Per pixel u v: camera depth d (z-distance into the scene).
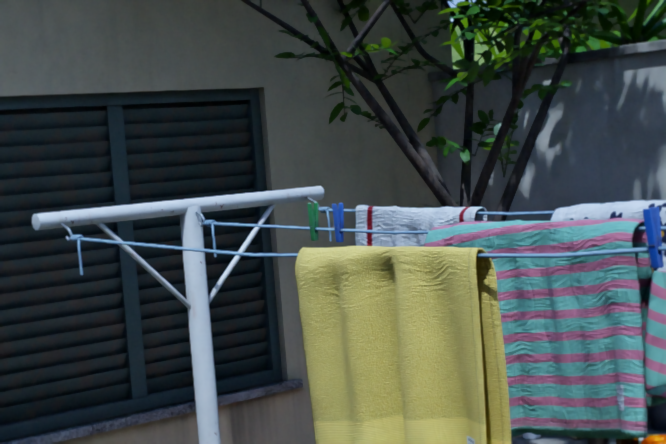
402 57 5.267
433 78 5.333
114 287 4.458
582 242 2.152
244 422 4.728
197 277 2.968
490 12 3.860
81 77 4.323
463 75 3.937
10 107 4.189
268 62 4.827
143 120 4.548
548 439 4.467
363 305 2.062
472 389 1.910
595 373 2.151
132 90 4.448
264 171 4.845
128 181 4.477
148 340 4.538
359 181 5.106
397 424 2.063
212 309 4.704
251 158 4.837
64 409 4.335
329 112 5.013
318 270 2.126
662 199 4.608
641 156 4.656
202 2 4.641
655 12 5.509
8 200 4.203
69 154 4.358
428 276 1.968
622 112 4.698
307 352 2.162
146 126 4.540
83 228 4.383
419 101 5.324
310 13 4.281
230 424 4.688
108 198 4.452
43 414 4.287
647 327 2.082
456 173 5.314
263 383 4.825
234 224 2.863
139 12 4.472
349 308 2.070
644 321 2.137
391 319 2.053
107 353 4.442
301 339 4.905
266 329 4.861
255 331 4.828
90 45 4.347
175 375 4.598
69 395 4.326
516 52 4.050
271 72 4.835
